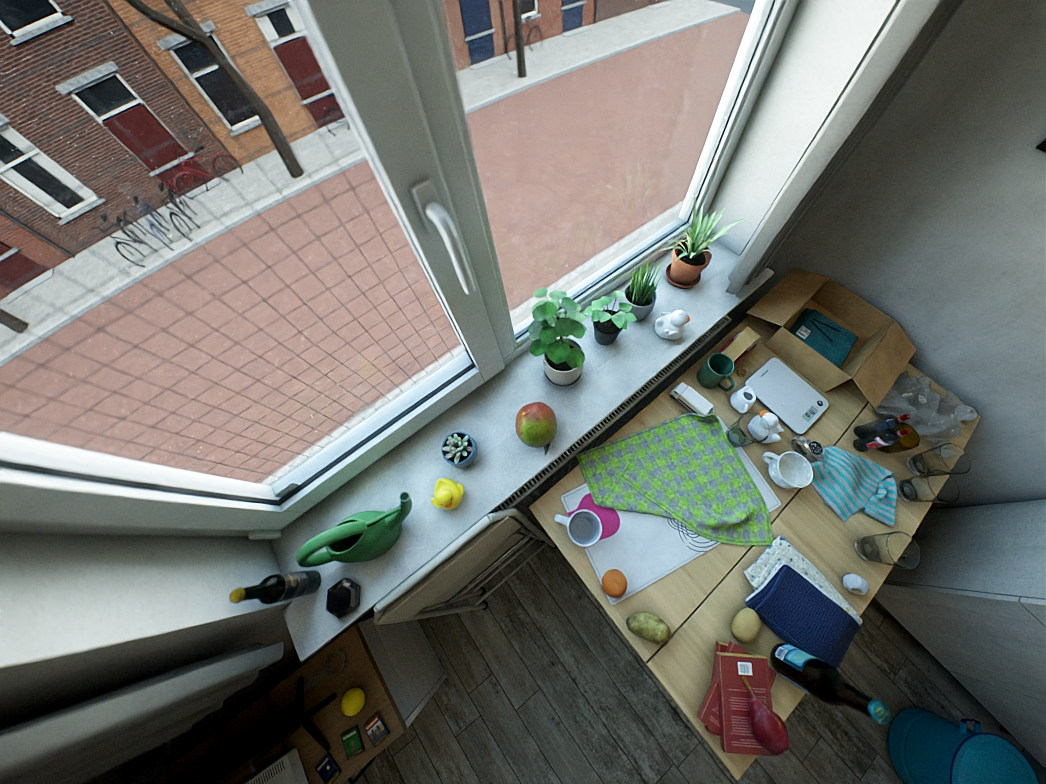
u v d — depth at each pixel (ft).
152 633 1.347
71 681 1.167
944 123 2.114
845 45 1.860
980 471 3.201
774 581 2.304
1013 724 2.988
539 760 3.693
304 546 1.852
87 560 1.292
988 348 2.627
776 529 2.610
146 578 1.474
